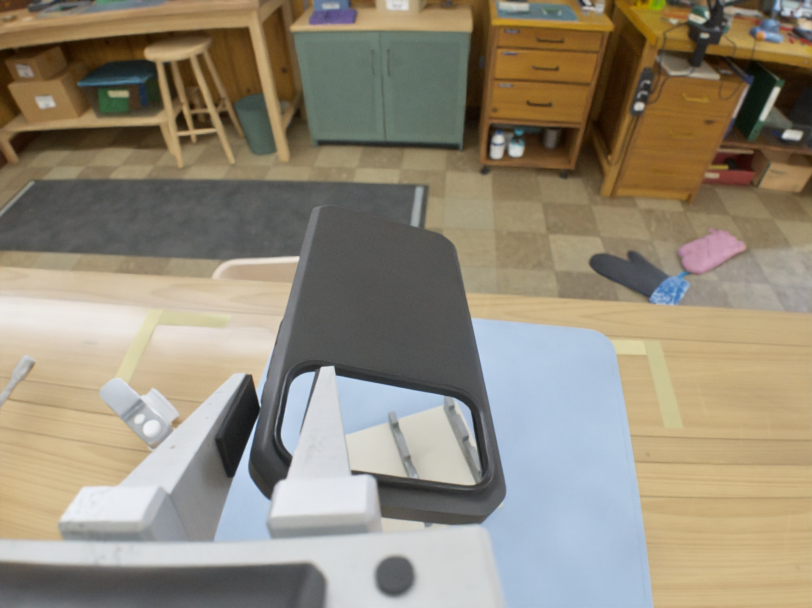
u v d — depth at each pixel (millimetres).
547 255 1867
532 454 383
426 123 2293
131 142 2629
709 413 404
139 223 2077
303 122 2696
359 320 184
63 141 2700
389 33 1984
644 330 471
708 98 1712
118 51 2511
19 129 2423
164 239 1991
